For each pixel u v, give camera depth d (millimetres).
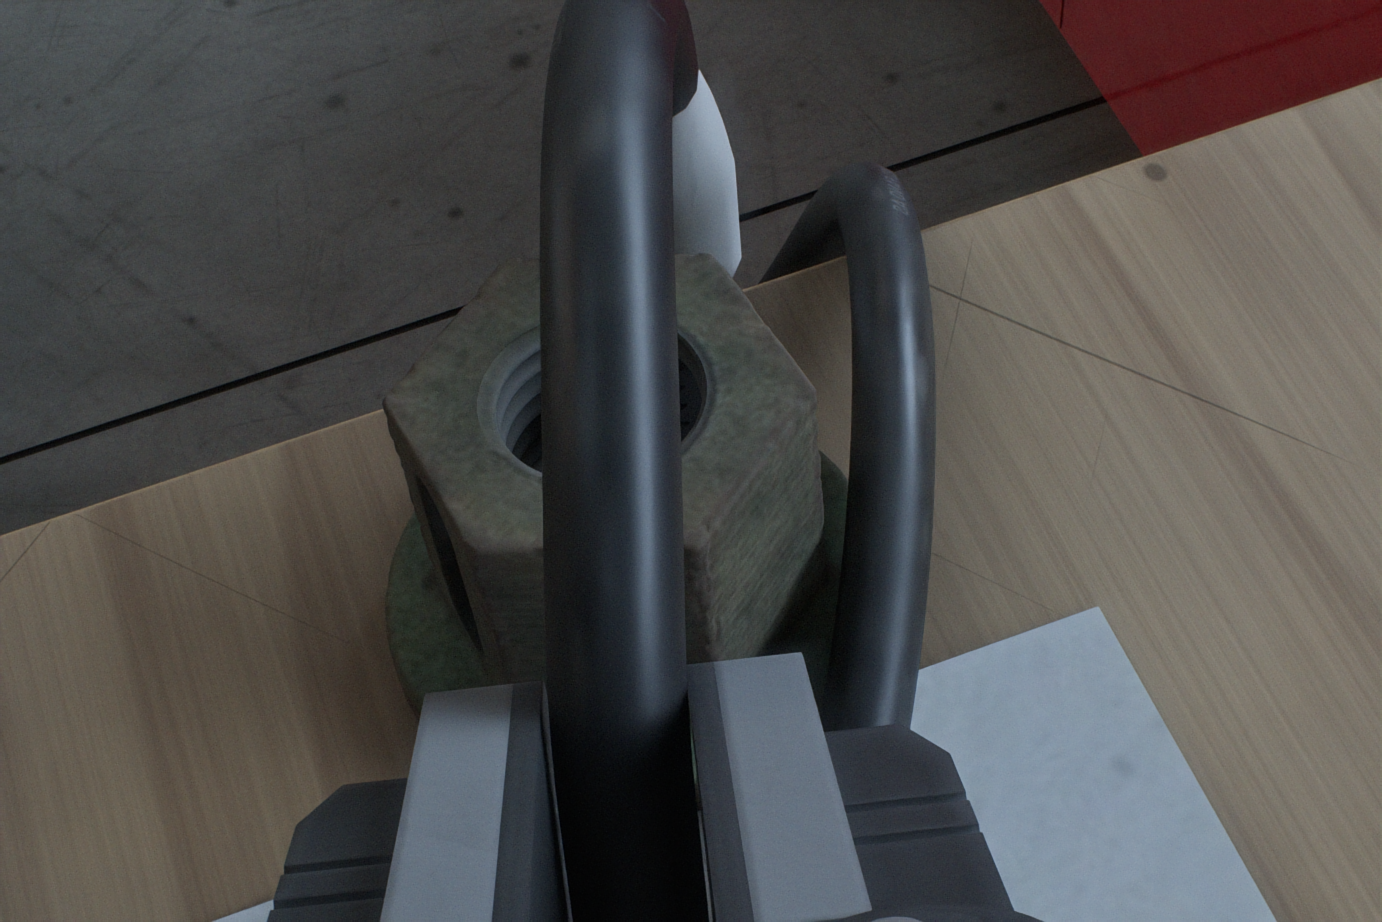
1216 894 192
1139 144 1218
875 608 193
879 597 194
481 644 203
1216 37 1083
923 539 198
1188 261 230
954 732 202
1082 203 236
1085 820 197
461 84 1524
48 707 213
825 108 1485
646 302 123
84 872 203
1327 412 219
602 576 119
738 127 1482
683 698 121
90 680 214
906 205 225
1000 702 204
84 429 1391
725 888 98
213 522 223
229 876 202
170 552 221
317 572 219
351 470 225
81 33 1582
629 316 122
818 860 100
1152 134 1197
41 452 1384
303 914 110
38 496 1366
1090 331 227
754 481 181
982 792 199
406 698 209
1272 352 223
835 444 222
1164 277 230
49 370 1419
